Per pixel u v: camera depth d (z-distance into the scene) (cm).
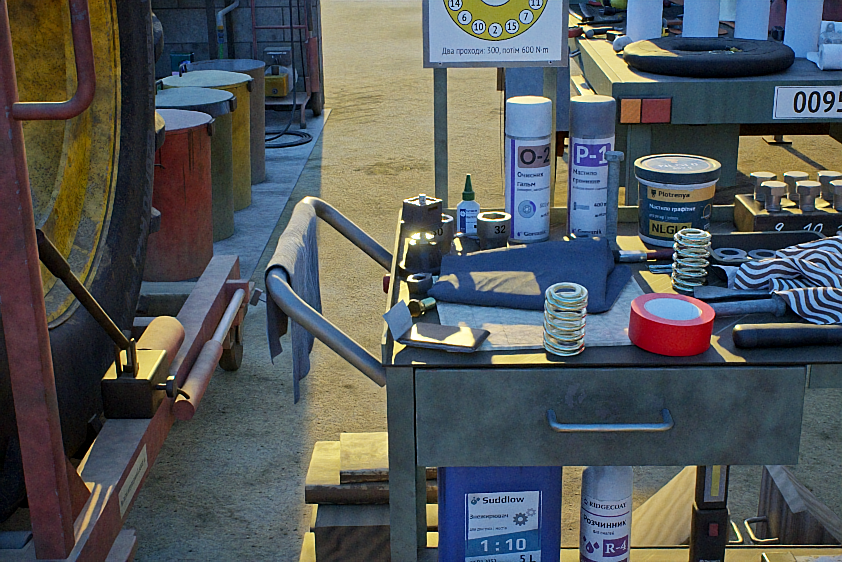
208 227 408.5
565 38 170.2
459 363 128.1
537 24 169.6
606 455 131.4
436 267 156.1
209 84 466.0
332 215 170.9
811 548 195.3
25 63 287.8
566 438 130.8
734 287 145.9
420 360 129.1
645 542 219.9
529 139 164.6
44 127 287.6
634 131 334.7
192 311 292.3
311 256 160.0
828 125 460.2
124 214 290.2
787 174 170.5
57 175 270.4
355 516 205.4
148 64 307.0
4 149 163.4
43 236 180.2
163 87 475.0
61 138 287.3
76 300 261.7
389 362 128.7
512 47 170.7
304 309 133.4
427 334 133.0
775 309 139.6
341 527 202.6
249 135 488.6
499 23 169.7
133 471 218.2
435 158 176.5
